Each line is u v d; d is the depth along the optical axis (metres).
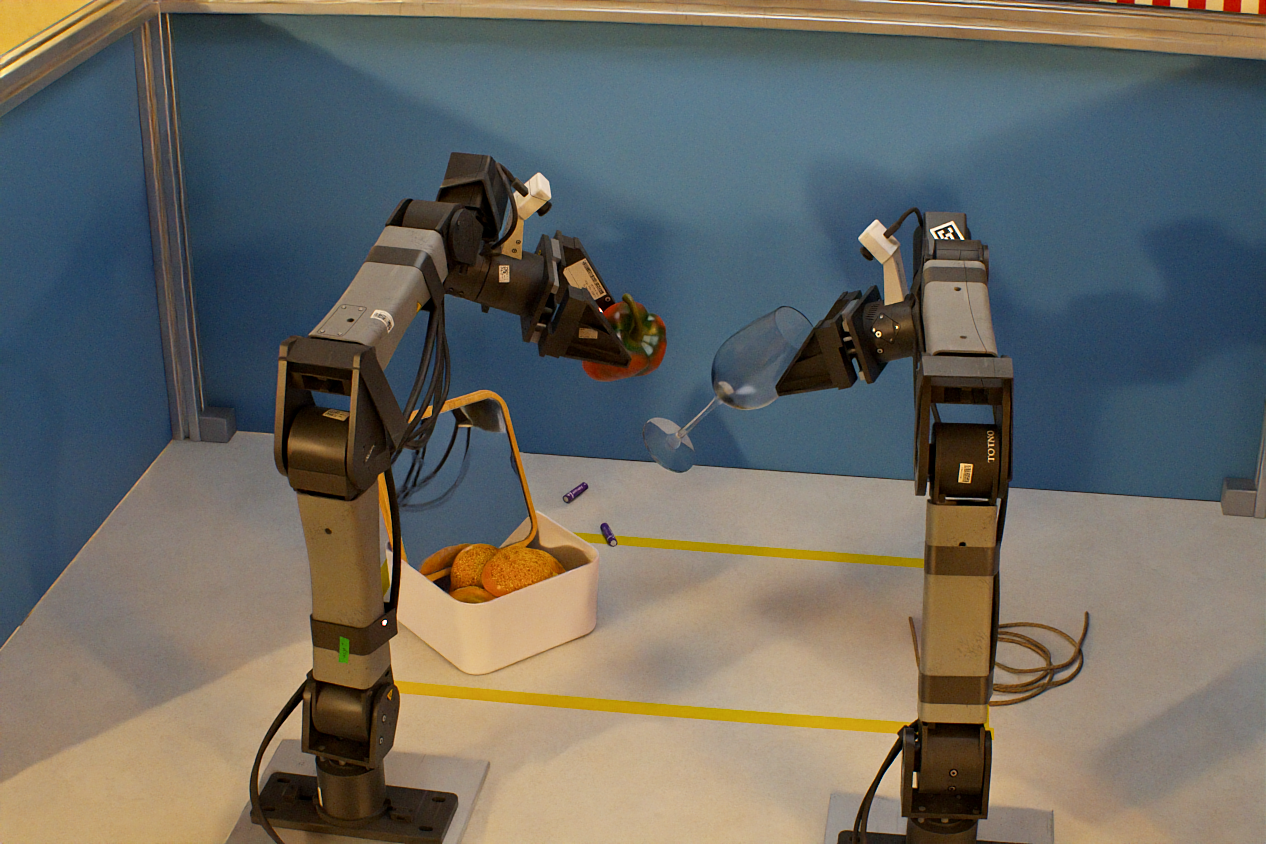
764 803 1.877
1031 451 2.442
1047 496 2.444
